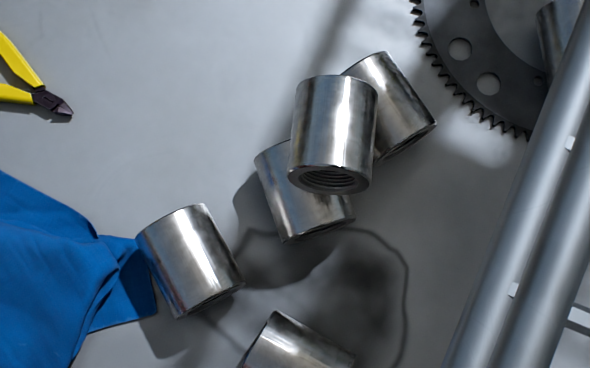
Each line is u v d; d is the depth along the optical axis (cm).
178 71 64.6
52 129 64.0
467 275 62.3
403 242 62.7
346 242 62.7
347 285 62.1
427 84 64.4
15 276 60.3
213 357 61.5
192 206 59.0
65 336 59.5
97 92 64.4
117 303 61.9
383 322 61.7
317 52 64.8
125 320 61.7
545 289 14.0
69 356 59.8
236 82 64.5
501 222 18.9
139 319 62.0
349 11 65.3
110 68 64.7
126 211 63.1
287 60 64.7
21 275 60.3
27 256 60.2
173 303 58.4
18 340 60.5
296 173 55.5
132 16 65.3
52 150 63.8
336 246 62.7
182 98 64.3
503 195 63.2
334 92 55.4
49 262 60.1
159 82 64.5
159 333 61.8
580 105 18.9
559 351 61.5
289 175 55.9
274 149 59.1
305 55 64.8
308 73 64.6
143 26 65.2
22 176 63.5
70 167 63.6
